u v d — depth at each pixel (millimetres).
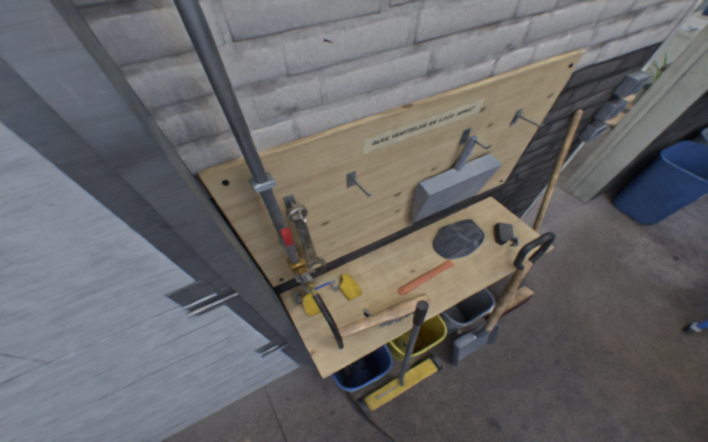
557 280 1950
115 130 285
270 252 733
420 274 1006
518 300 1752
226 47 374
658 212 2077
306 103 485
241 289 624
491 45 583
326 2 386
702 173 2039
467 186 869
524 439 1447
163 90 375
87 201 370
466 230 1057
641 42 848
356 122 554
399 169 724
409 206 900
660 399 1538
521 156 1068
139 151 310
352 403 1520
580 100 952
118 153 302
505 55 624
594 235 2159
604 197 2378
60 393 682
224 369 1093
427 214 926
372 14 429
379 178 713
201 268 576
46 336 518
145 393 915
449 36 522
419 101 593
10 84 257
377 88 531
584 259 2041
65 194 351
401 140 642
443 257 1035
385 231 954
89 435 959
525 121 839
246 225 614
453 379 1610
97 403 811
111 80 260
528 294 1773
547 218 2260
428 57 533
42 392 644
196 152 459
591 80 886
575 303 1854
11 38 209
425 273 993
